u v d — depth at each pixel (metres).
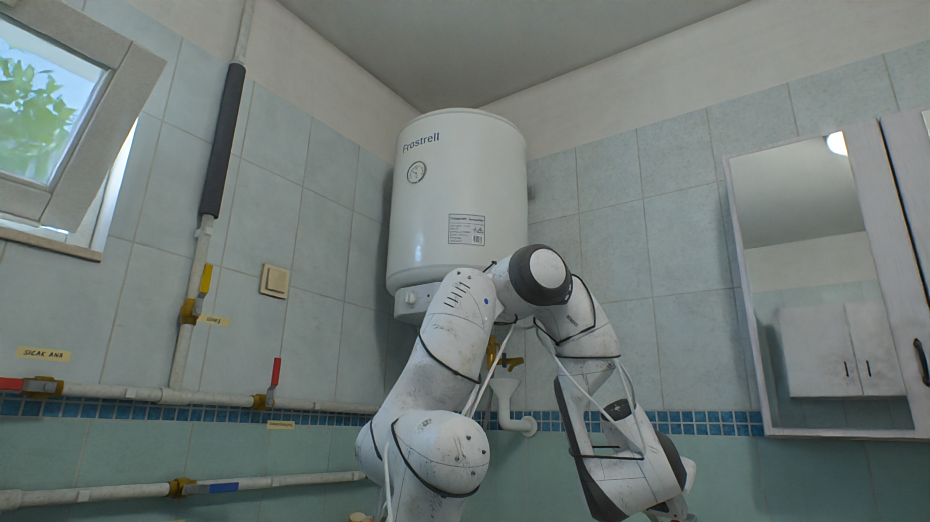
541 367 1.553
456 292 0.807
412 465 0.647
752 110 1.400
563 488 1.415
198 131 1.255
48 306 0.952
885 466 1.050
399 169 1.530
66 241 1.056
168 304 1.129
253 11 1.399
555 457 1.452
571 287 0.868
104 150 1.018
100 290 1.025
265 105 1.433
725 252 1.340
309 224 1.491
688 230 1.411
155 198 1.144
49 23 0.881
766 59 1.416
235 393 1.222
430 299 1.334
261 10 1.477
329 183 1.583
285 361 1.349
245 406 1.198
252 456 1.230
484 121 1.478
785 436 1.022
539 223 1.699
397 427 0.706
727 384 1.255
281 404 1.266
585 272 1.555
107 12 1.125
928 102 1.177
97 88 0.980
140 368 1.062
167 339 1.115
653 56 1.623
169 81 1.215
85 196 1.033
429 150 1.457
